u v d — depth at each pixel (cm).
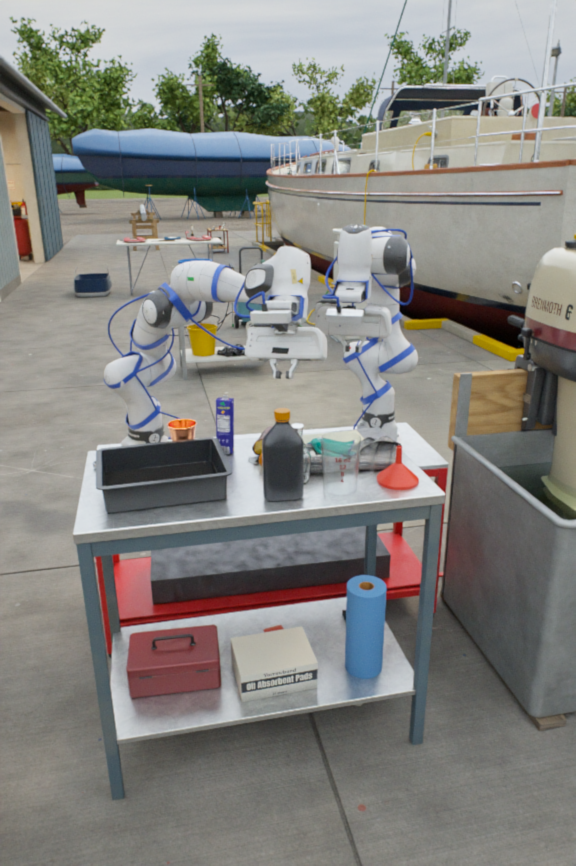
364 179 829.4
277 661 187.5
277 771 187.5
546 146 686.4
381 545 254.2
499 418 239.3
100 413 478.3
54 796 180.4
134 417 220.6
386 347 227.5
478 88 1024.6
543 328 215.2
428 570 174.4
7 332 738.9
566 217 536.2
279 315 148.4
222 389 531.1
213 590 239.1
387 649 205.6
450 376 561.2
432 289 742.1
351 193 865.8
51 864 162.5
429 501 166.4
